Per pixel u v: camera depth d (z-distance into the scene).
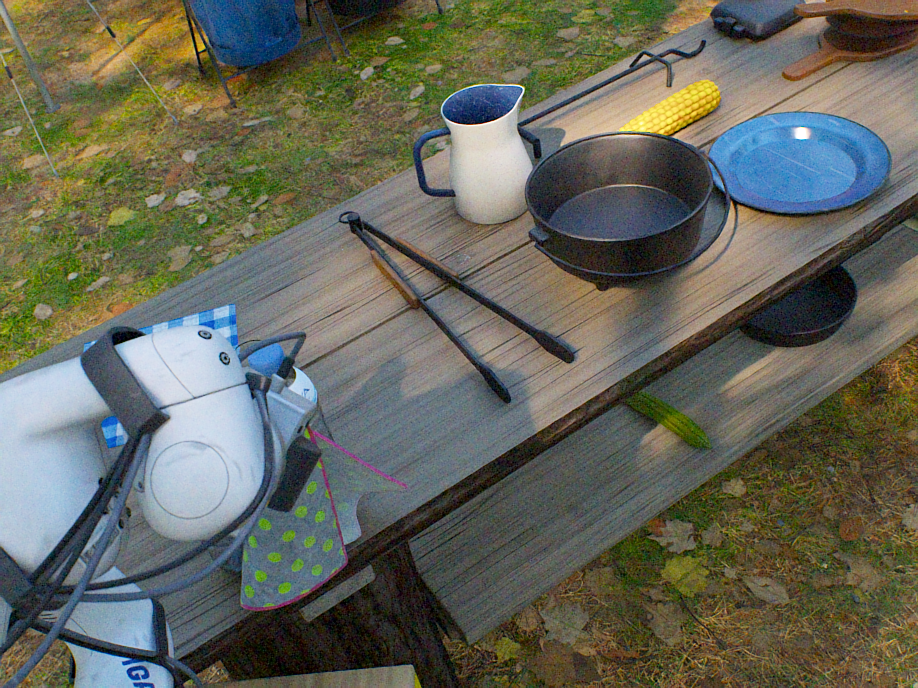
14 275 2.811
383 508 1.012
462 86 3.168
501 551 1.483
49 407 0.539
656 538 1.835
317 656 1.272
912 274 1.763
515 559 1.469
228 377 0.557
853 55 1.466
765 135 1.354
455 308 1.218
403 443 1.072
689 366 1.691
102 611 0.801
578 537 1.479
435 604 1.477
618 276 1.096
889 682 1.573
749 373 1.658
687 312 1.146
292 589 0.918
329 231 1.379
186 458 0.531
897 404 1.969
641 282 1.196
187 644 0.934
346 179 2.887
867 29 1.446
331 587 1.004
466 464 1.036
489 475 1.038
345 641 1.270
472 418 1.082
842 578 1.716
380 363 1.169
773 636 1.661
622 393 1.099
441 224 1.348
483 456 1.040
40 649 0.502
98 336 1.294
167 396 0.537
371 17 3.649
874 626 1.643
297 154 3.032
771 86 1.461
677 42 1.599
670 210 1.225
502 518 1.527
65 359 1.270
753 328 1.672
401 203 1.399
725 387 1.644
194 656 0.931
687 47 1.583
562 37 3.298
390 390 1.134
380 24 3.588
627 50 3.165
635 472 1.548
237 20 3.218
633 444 1.589
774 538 1.793
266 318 1.264
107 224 2.924
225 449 0.538
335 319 1.240
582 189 1.275
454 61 3.299
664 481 1.527
